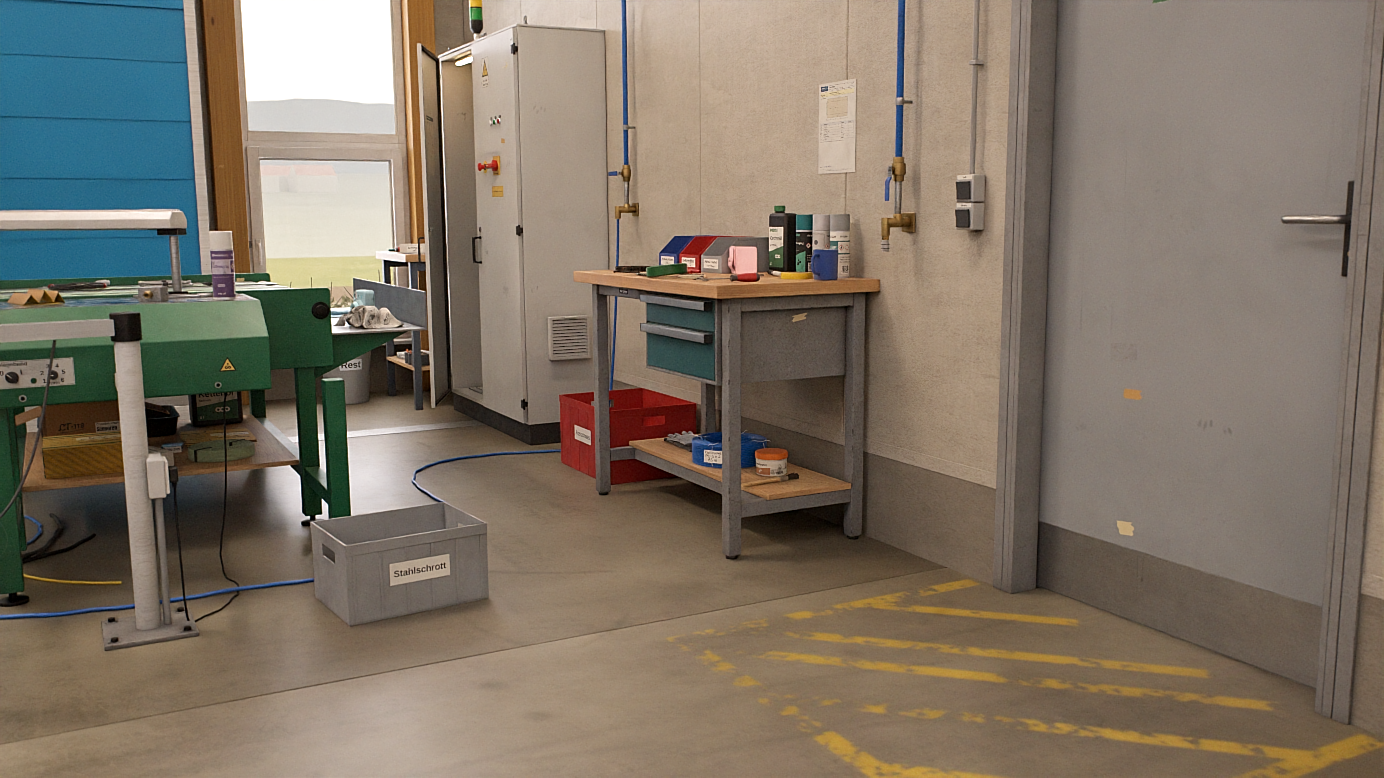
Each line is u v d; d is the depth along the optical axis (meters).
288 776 2.294
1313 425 2.608
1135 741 2.419
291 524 4.168
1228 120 2.736
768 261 4.267
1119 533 3.115
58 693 2.702
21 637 3.065
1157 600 3.021
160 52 5.920
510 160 5.415
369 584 3.144
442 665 2.854
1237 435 2.779
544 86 5.362
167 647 2.986
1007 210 3.250
